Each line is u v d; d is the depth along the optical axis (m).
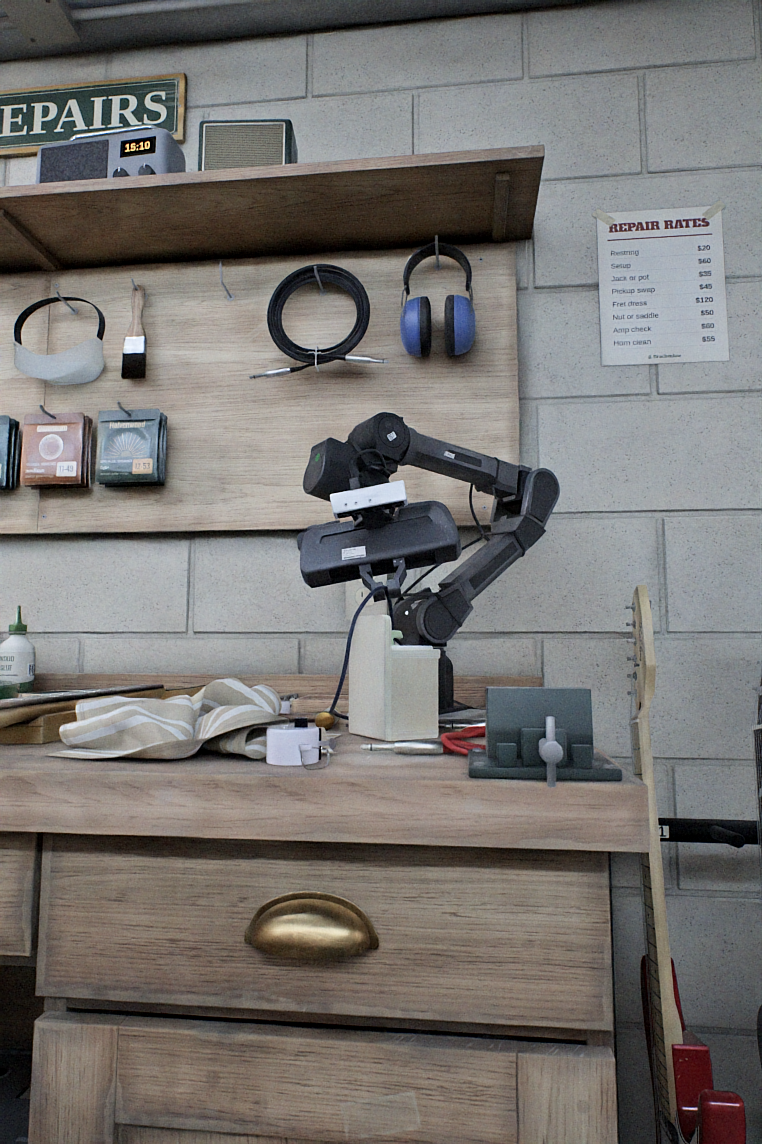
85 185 1.143
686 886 1.132
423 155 1.081
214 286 1.303
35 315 1.339
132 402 1.296
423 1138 0.520
